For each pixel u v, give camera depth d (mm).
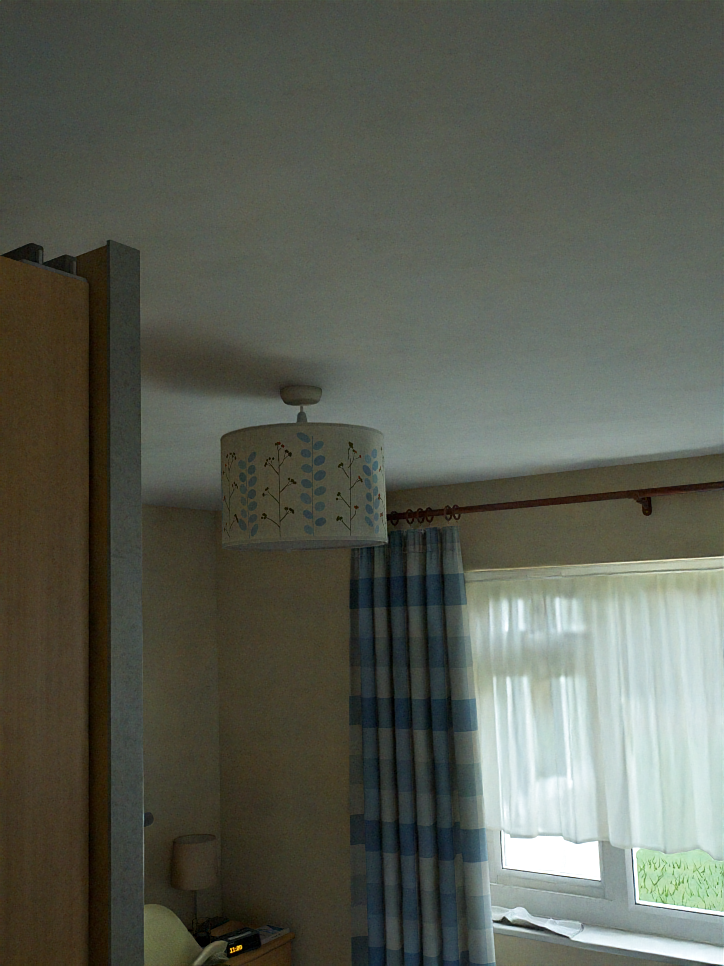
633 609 3162
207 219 1071
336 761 3733
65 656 693
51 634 686
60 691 687
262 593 4012
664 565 3226
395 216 1082
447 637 3354
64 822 678
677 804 3043
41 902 656
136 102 820
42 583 684
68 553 705
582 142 922
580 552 3258
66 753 686
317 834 3752
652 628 3117
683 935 3088
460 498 3532
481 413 2238
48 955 657
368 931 3402
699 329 1593
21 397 686
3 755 644
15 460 676
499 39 748
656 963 3002
